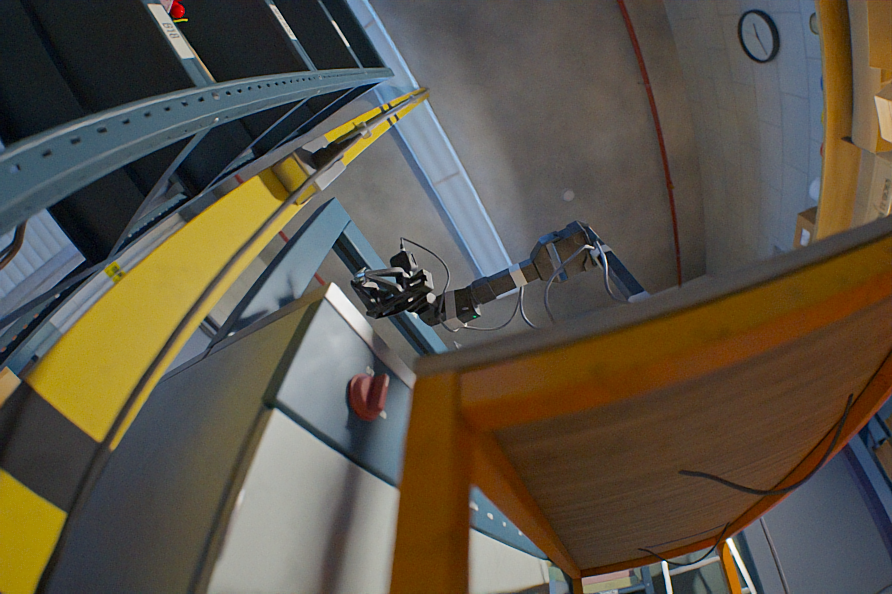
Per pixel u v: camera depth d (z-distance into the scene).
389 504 0.315
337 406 0.310
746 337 0.121
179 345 0.231
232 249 0.320
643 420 0.209
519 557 0.555
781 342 0.124
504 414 0.156
